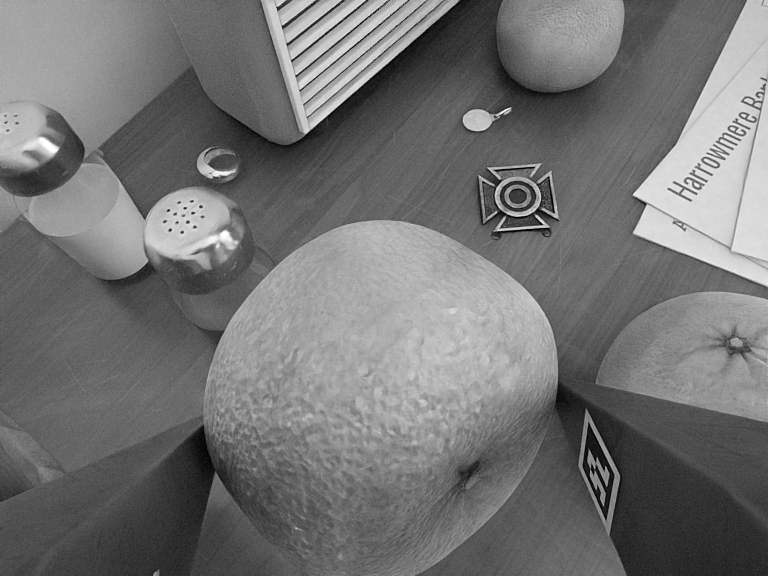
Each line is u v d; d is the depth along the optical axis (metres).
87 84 0.325
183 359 0.255
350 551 0.082
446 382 0.078
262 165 0.305
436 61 0.331
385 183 0.292
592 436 0.091
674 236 0.261
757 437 0.068
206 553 0.216
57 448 0.240
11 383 0.257
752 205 0.263
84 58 0.317
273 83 0.258
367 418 0.076
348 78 0.287
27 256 0.290
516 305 0.089
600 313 0.248
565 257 0.263
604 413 0.085
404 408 0.076
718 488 0.057
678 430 0.073
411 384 0.077
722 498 0.056
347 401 0.076
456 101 0.315
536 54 0.282
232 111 0.295
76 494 0.072
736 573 0.055
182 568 0.086
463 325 0.081
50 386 0.254
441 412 0.078
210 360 0.253
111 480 0.076
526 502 0.214
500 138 0.300
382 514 0.079
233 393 0.087
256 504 0.085
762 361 0.158
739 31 0.319
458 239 0.272
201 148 0.315
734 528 0.055
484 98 0.314
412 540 0.087
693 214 0.265
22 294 0.279
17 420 0.248
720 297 0.178
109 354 0.259
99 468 0.082
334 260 0.089
